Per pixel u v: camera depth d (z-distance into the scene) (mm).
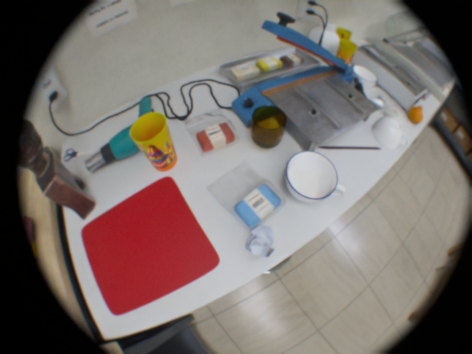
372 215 1294
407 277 1026
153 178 457
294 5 622
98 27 340
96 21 320
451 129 1556
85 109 510
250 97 524
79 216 369
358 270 1101
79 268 325
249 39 686
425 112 656
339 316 948
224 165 479
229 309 993
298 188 446
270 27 343
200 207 427
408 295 948
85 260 339
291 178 449
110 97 550
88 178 448
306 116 483
